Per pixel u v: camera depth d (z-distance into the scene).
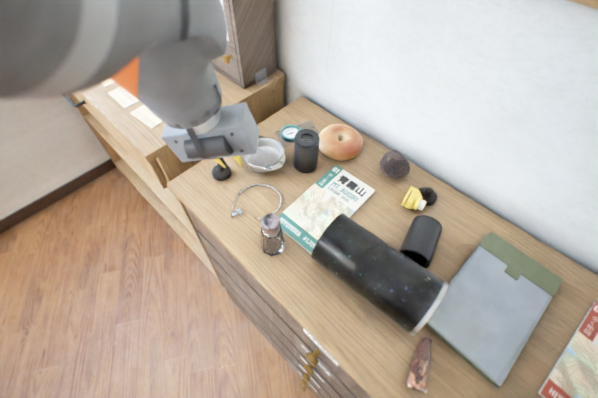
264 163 0.746
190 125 0.427
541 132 0.523
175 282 1.462
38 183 1.617
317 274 0.585
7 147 1.427
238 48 0.758
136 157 0.869
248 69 0.819
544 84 0.482
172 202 1.218
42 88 0.185
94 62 0.199
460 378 0.484
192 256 1.539
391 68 0.656
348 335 0.522
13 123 1.391
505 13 0.466
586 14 0.406
